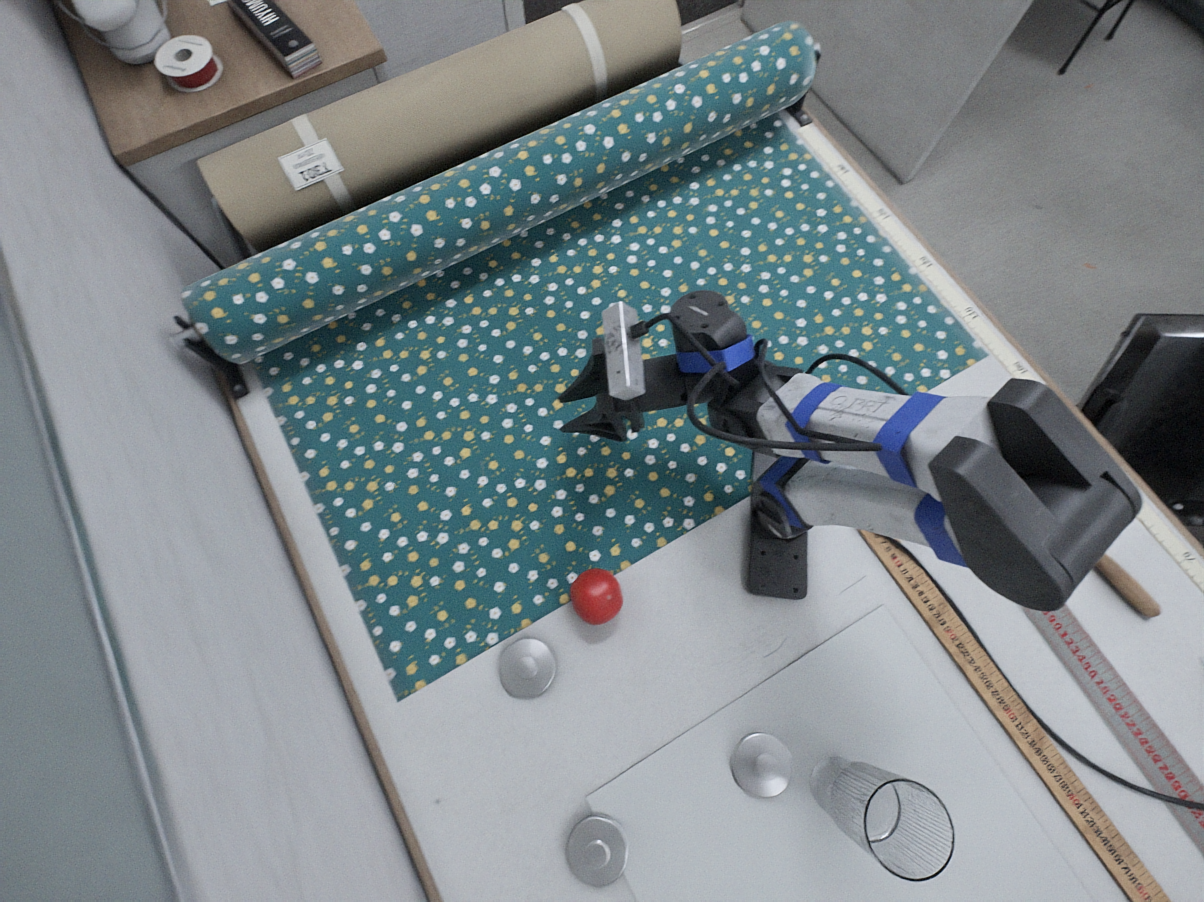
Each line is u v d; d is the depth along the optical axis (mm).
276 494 759
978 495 352
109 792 334
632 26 941
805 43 822
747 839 632
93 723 347
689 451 773
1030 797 645
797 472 597
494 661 693
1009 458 402
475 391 802
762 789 637
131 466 536
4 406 410
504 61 904
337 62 930
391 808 668
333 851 524
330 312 754
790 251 870
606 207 897
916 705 673
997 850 627
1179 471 1394
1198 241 1938
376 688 685
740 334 540
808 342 822
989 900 613
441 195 737
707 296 558
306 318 740
